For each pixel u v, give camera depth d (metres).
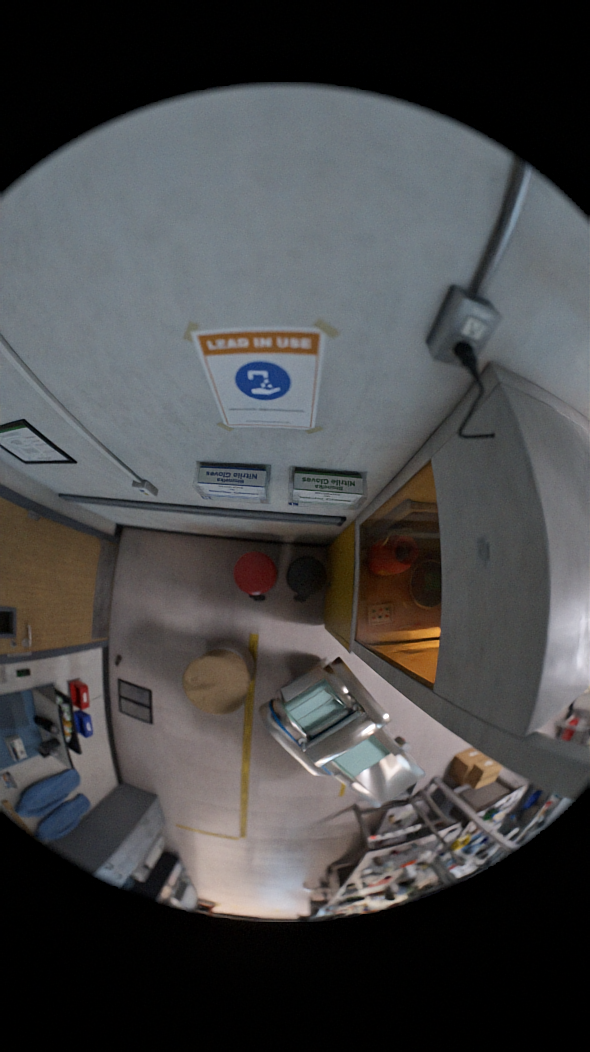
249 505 1.203
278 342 0.363
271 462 0.774
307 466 0.780
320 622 1.905
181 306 0.292
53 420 0.548
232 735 1.563
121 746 1.407
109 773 1.103
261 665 1.791
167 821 1.018
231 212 0.158
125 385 0.453
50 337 0.283
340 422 0.557
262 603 1.957
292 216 0.165
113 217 0.124
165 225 0.161
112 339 0.331
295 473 0.781
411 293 0.242
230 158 0.083
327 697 1.113
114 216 0.123
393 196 0.116
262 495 0.836
